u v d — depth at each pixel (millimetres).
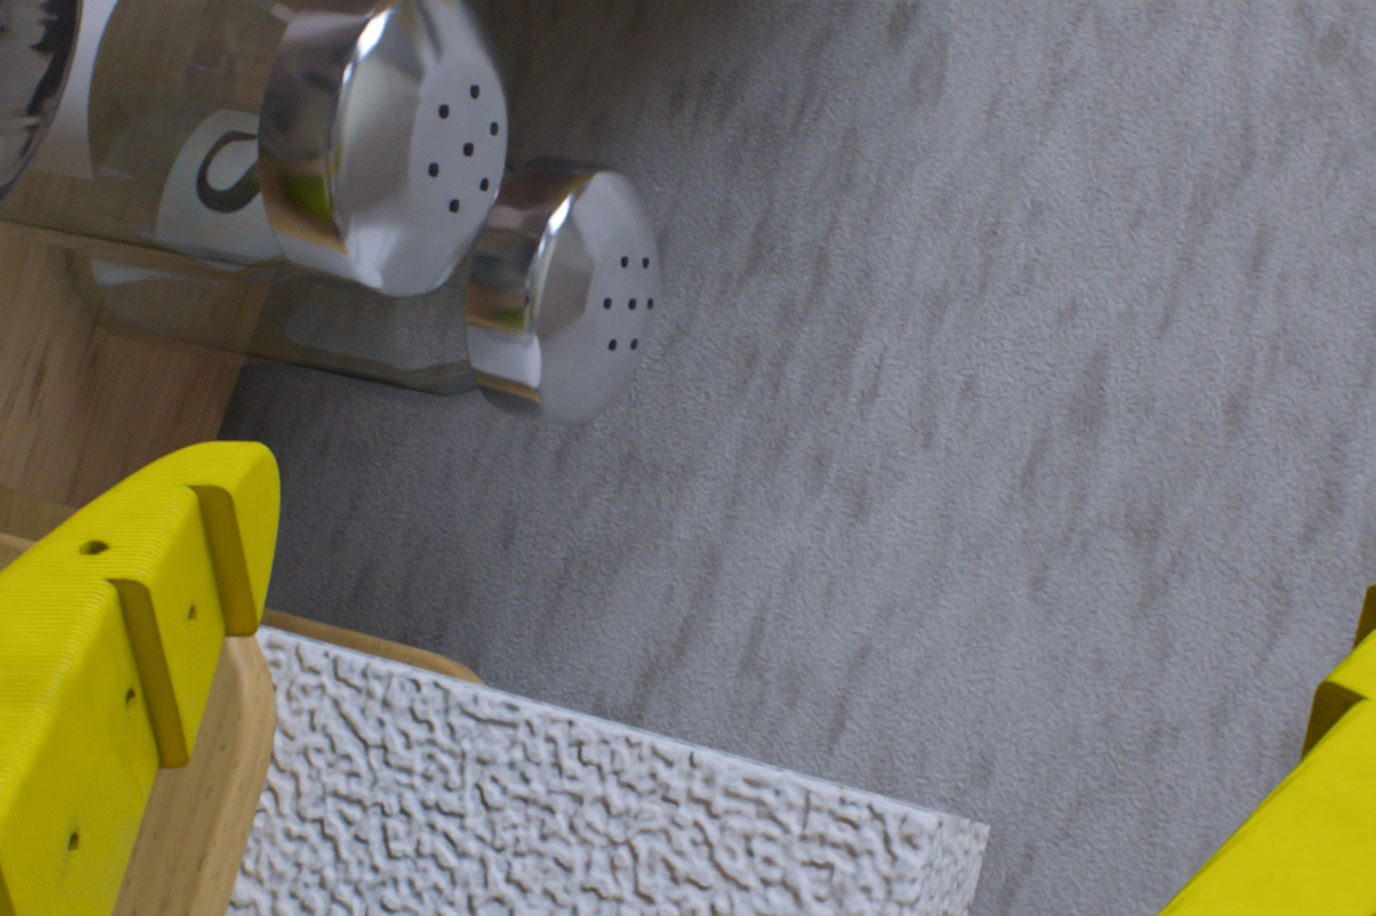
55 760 98
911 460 328
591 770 221
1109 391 320
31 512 301
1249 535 306
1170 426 315
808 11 358
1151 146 329
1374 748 94
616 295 286
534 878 221
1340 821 90
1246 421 311
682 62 364
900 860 205
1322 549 302
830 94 352
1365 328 309
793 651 326
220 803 232
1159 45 334
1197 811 298
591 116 368
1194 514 310
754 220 350
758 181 352
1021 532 318
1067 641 311
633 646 336
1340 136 319
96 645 104
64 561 108
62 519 307
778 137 353
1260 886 87
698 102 361
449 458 358
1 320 301
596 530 344
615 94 367
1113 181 330
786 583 330
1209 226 322
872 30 353
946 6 349
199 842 231
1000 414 325
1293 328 313
